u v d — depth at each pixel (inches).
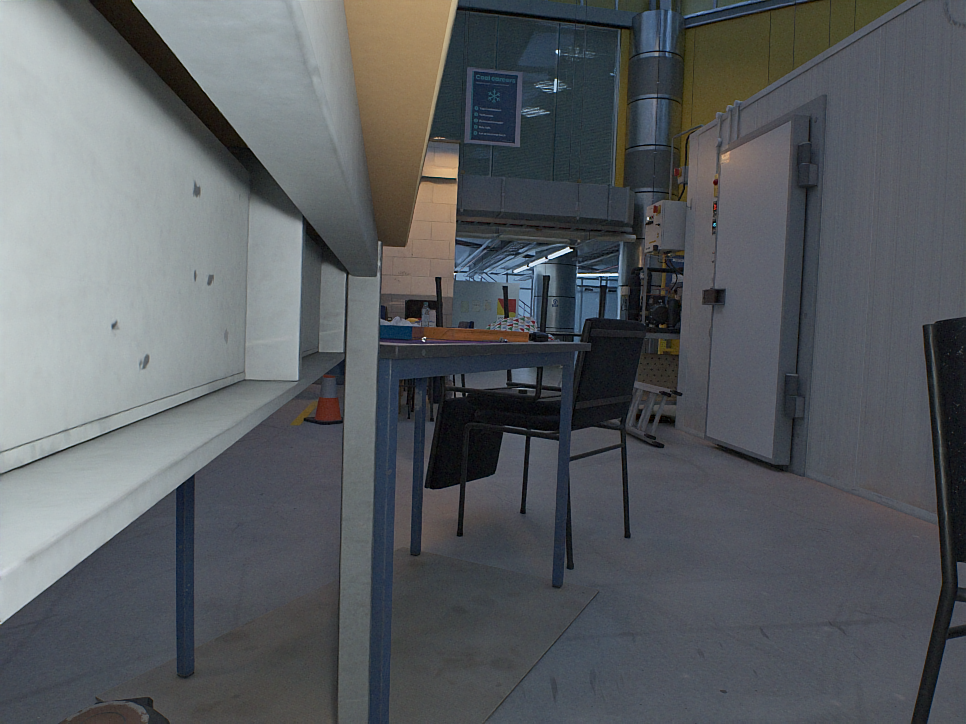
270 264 14.95
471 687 54.09
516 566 83.34
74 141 6.30
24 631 59.45
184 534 52.37
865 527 105.92
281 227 14.94
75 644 57.79
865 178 128.14
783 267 146.10
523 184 376.42
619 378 91.23
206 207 11.00
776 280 148.70
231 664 55.77
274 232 14.92
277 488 116.60
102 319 7.13
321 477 126.40
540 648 61.36
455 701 51.91
